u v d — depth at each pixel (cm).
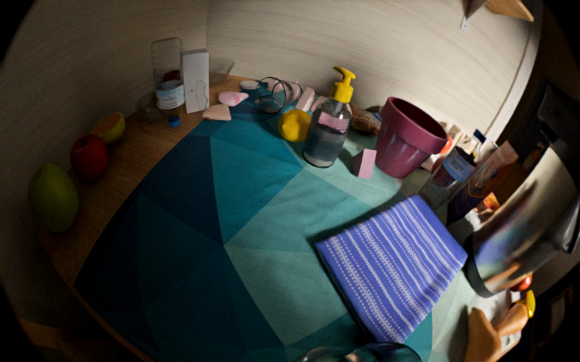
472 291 18.7
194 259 18.4
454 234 27.3
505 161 16.7
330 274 19.8
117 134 25.3
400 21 36.0
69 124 18.7
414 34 37.0
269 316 15.9
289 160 32.6
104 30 17.3
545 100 7.6
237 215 23.6
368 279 19.3
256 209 24.8
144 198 21.8
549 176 8.0
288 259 20.8
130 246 16.8
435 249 23.1
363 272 20.0
